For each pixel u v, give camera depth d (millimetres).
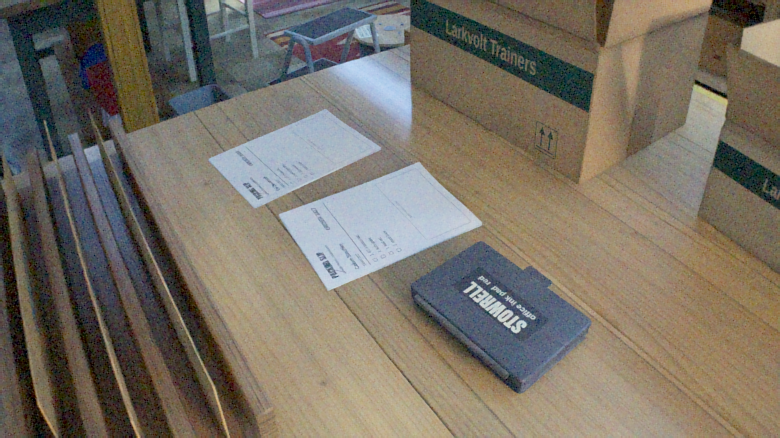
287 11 3803
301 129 650
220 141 640
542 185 566
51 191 563
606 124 548
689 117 673
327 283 464
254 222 528
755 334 414
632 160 599
